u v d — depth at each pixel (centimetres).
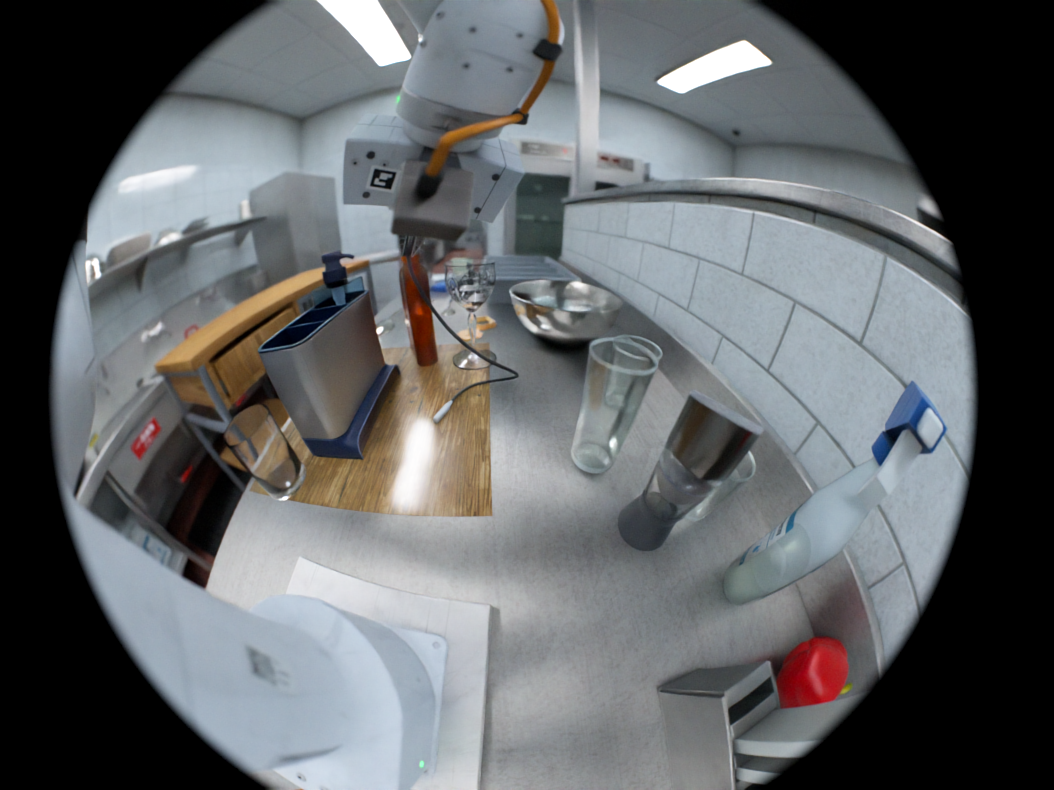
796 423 18.6
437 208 11.2
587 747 6.1
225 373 42.0
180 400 43.2
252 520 18.6
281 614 7.4
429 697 8.3
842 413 12.0
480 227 1421.1
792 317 18.2
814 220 10.8
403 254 24.5
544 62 5.9
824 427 14.5
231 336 43.0
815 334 15.2
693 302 37.1
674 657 11.4
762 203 17.3
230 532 16.2
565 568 19.6
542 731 7.8
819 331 14.6
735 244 24.7
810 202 9.8
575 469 28.7
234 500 90.2
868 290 6.9
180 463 73.0
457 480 27.2
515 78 7.0
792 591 11.7
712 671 7.8
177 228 45.8
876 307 6.4
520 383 42.2
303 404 22.9
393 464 28.3
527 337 56.2
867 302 7.4
